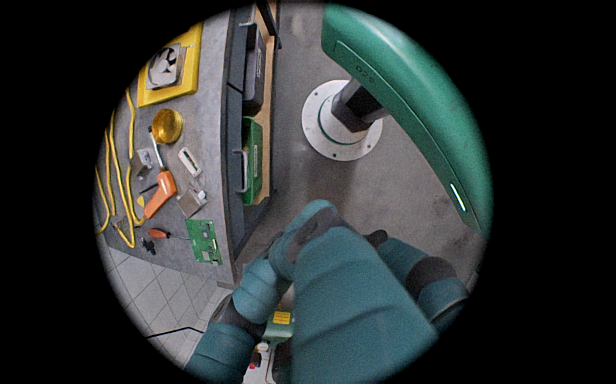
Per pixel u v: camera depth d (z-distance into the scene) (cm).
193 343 91.9
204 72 28.5
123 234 43.6
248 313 5.6
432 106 9.4
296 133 106.0
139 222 39.6
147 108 31.4
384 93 12.4
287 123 104.7
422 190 107.6
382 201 113.2
